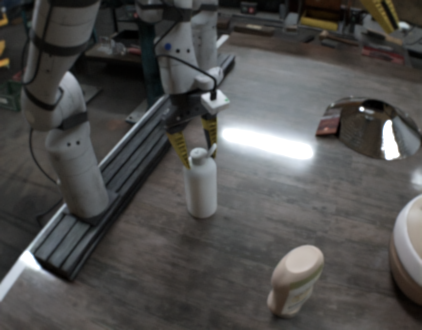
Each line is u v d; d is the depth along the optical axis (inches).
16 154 95.28
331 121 42.14
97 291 26.41
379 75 53.90
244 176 36.37
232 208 33.12
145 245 29.97
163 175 36.61
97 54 123.66
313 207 33.00
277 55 58.56
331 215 32.18
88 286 26.72
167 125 26.09
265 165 37.59
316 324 24.13
